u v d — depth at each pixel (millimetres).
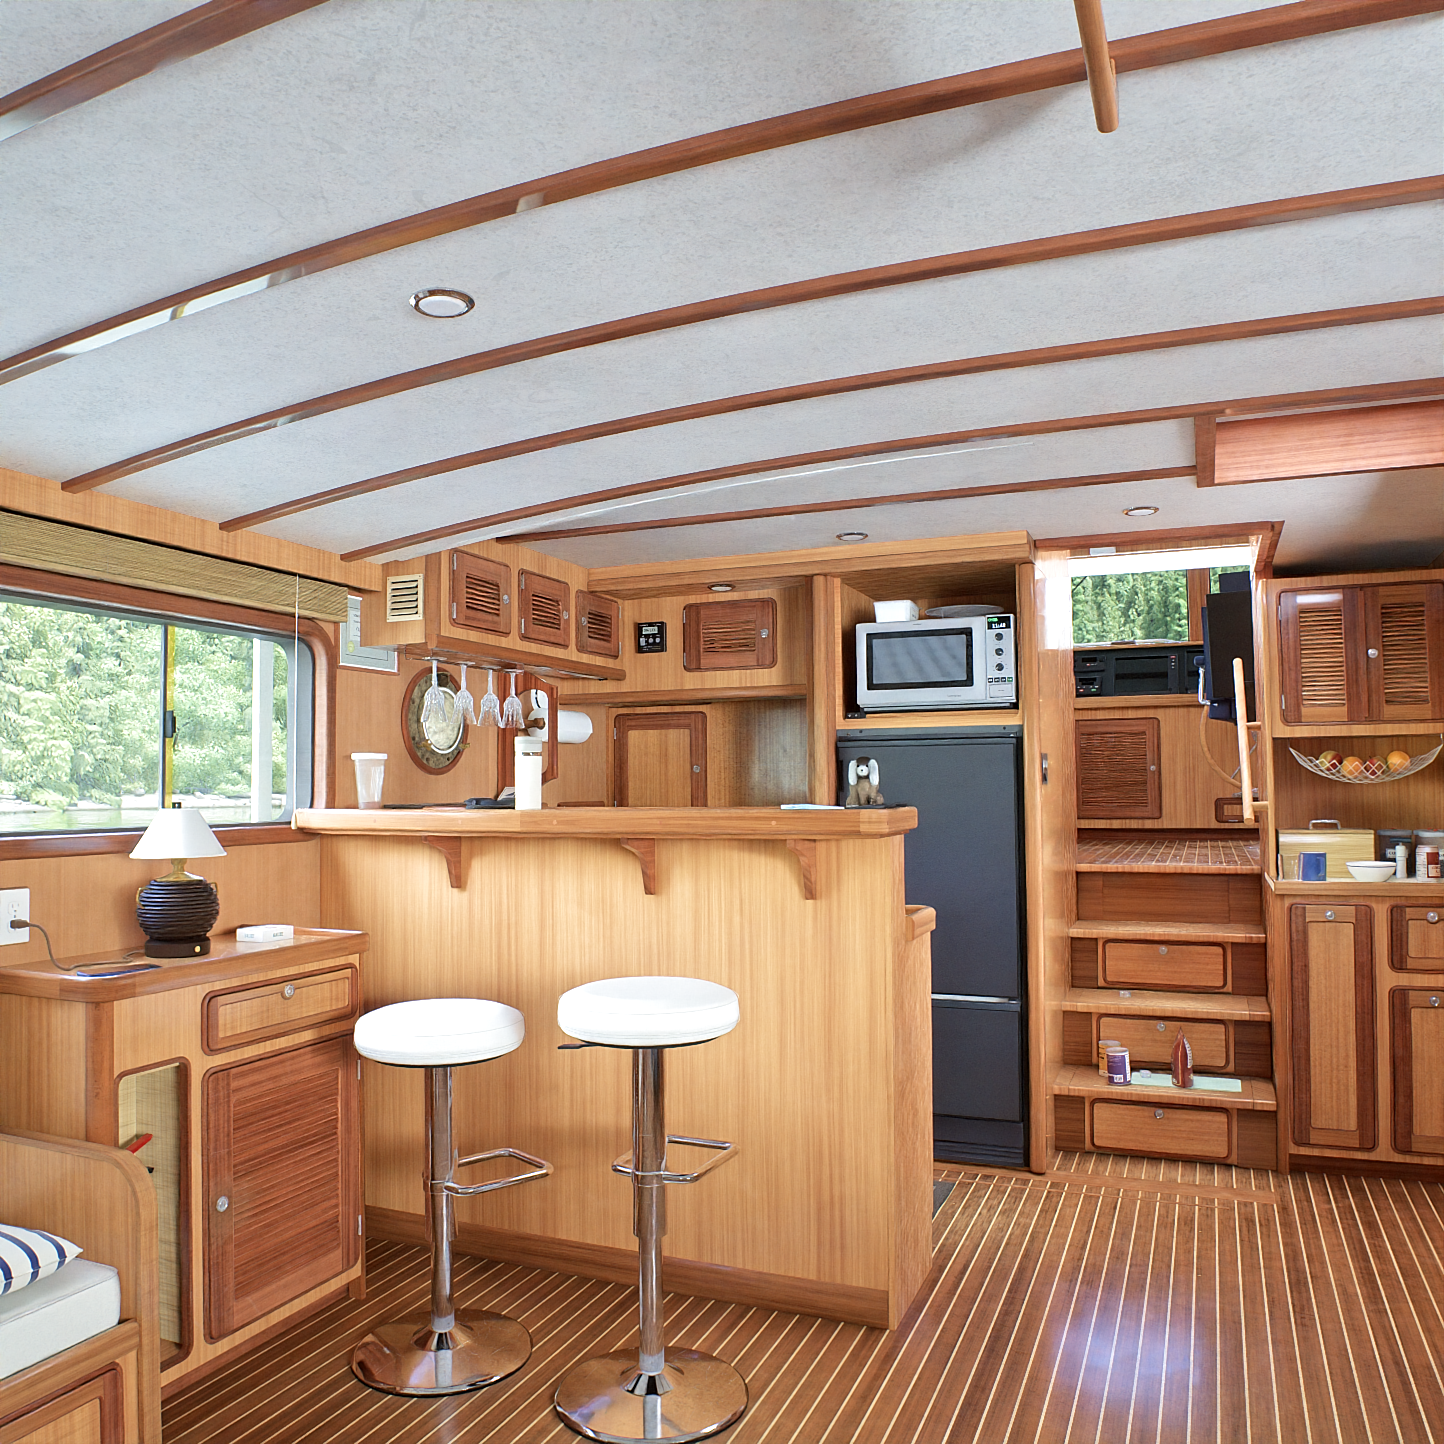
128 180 1440
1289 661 3913
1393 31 1198
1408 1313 2641
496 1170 3068
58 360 1892
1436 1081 3479
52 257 1607
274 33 1187
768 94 1331
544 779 4115
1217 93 1322
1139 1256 3031
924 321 2006
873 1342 2585
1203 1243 3105
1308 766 3909
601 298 1878
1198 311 1958
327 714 3370
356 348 2010
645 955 2927
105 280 1688
